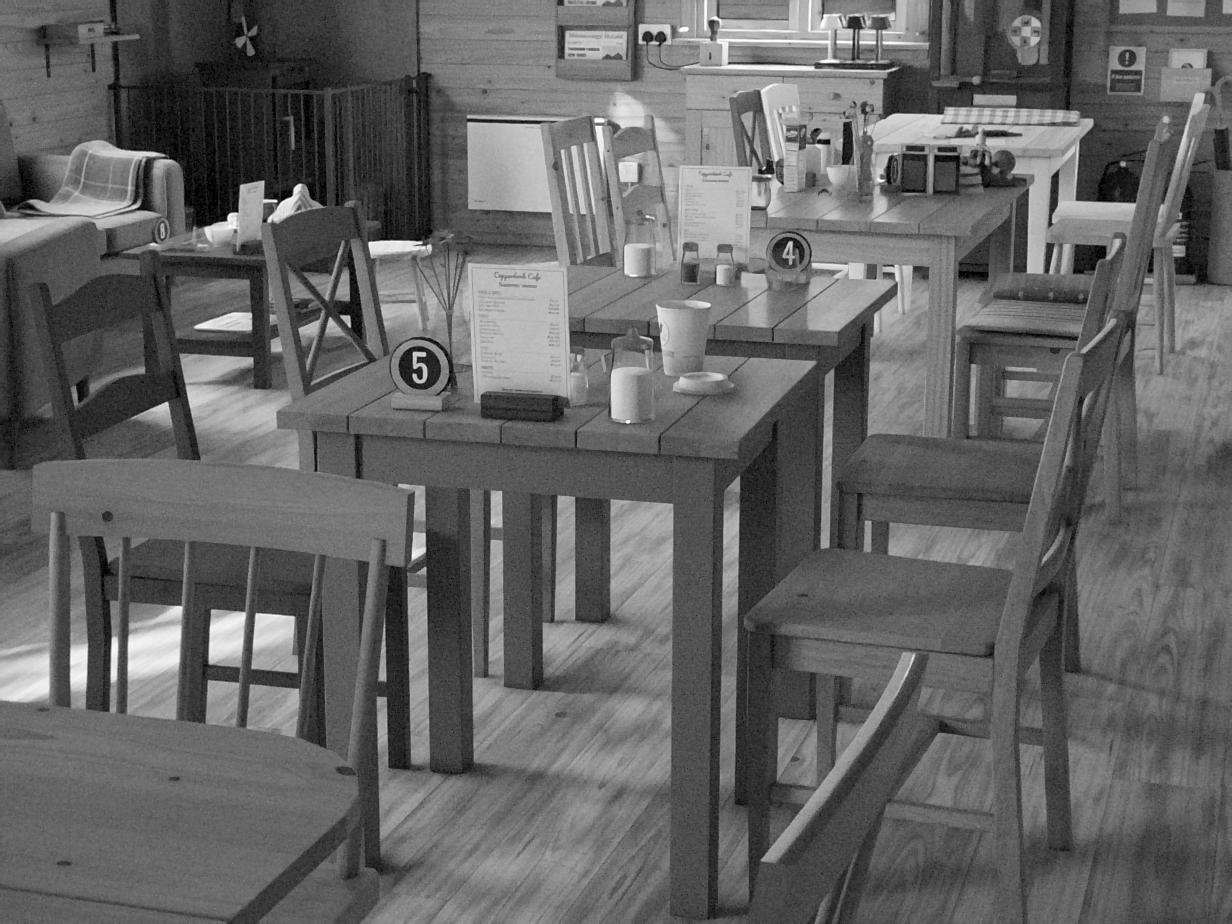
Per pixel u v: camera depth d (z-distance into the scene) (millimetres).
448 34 10119
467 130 10099
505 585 4228
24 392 5905
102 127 9415
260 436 6383
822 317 4007
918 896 3360
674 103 9875
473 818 3650
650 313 4045
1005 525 3970
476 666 4332
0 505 5616
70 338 3485
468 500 3770
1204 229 9314
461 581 3763
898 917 3288
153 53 9731
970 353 5490
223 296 8799
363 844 3408
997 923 3269
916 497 4004
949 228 5276
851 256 5419
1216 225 9113
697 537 3141
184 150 9548
